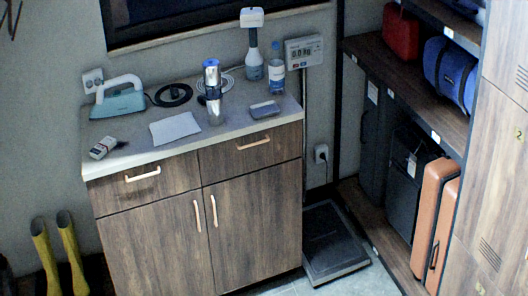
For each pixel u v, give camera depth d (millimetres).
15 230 2341
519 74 1315
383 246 2575
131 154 1876
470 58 1850
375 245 2585
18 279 2447
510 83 1361
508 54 1345
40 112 2138
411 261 2302
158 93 2228
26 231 2369
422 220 2144
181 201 2045
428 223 2108
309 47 2452
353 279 2550
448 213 1946
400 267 2452
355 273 2581
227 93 2202
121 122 2064
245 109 2087
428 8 1781
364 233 2679
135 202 1961
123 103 2080
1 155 2144
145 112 2116
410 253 2520
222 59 2385
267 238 2323
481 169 1574
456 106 1989
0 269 2315
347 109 2816
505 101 1398
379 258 2547
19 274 2462
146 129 2009
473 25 1650
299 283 2554
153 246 2093
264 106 2091
